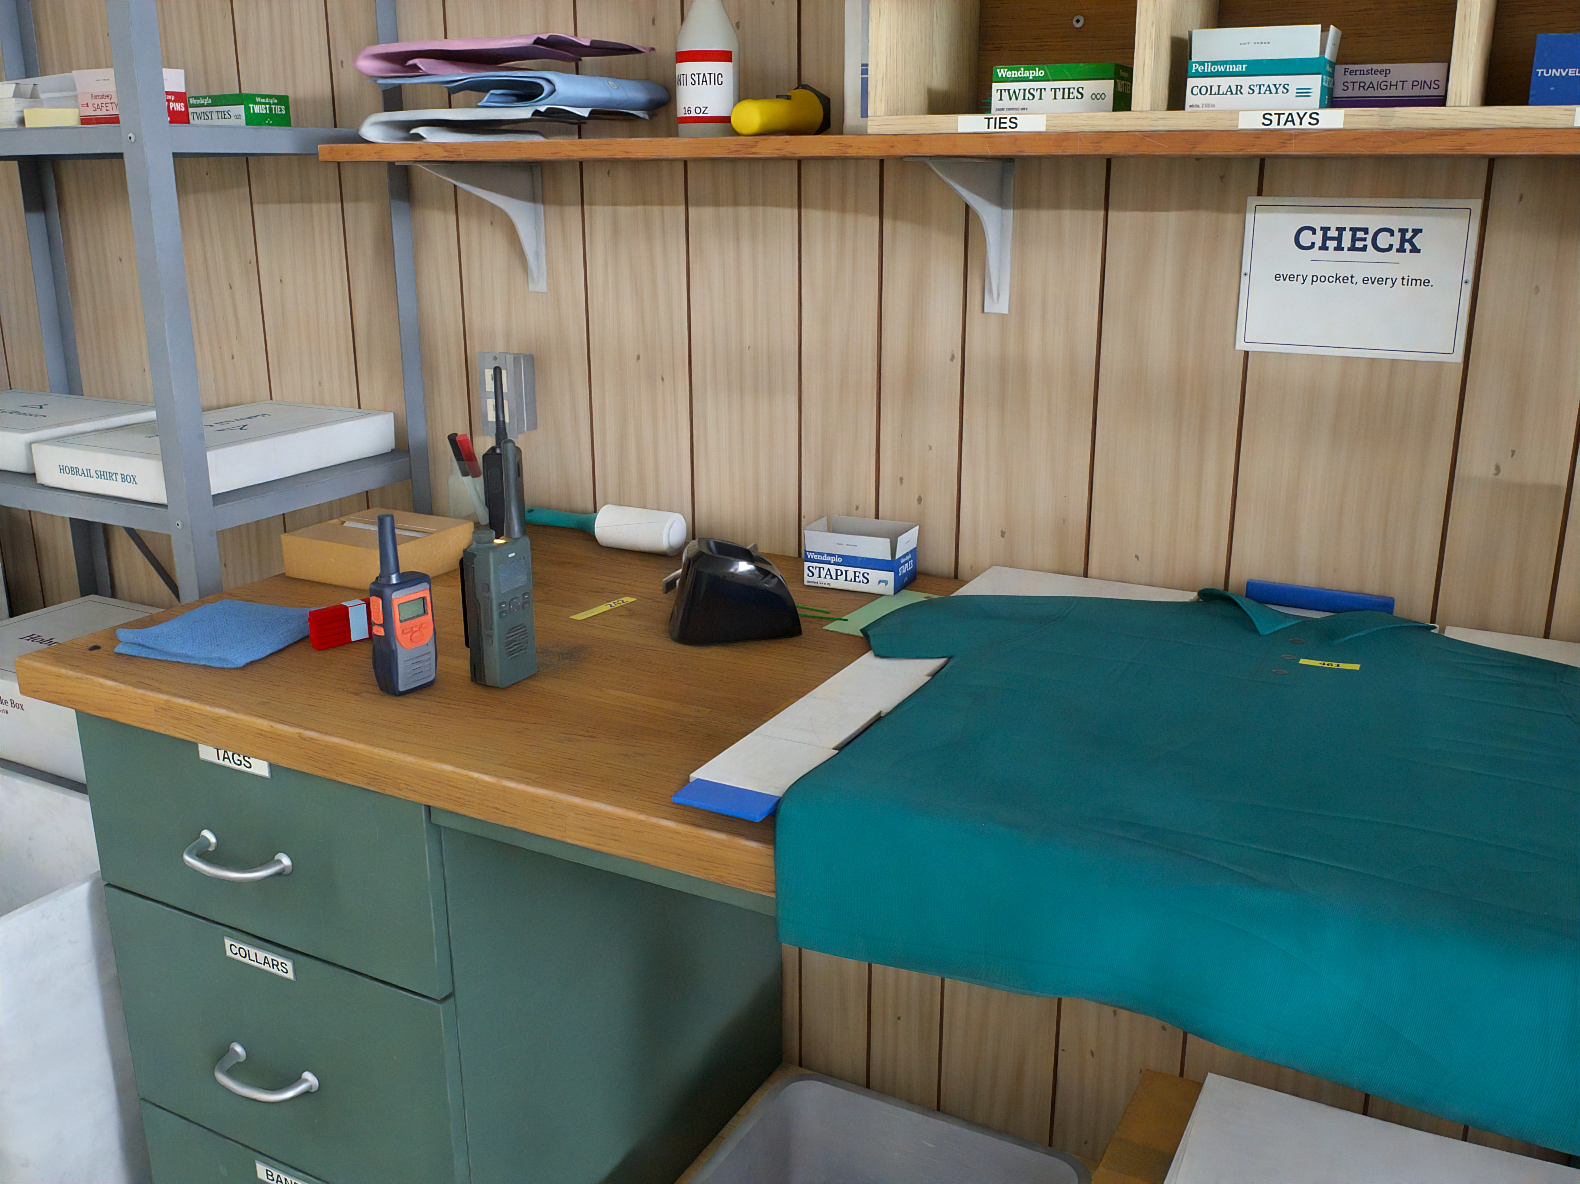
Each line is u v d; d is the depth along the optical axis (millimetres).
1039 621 1332
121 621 2174
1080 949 816
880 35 1240
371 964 1255
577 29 1671
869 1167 1608
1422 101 1178
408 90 1812
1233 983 776
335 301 1964
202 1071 1429
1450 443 1333
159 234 1512
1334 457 1387
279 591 1555
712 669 1309
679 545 1695
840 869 925
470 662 1261
